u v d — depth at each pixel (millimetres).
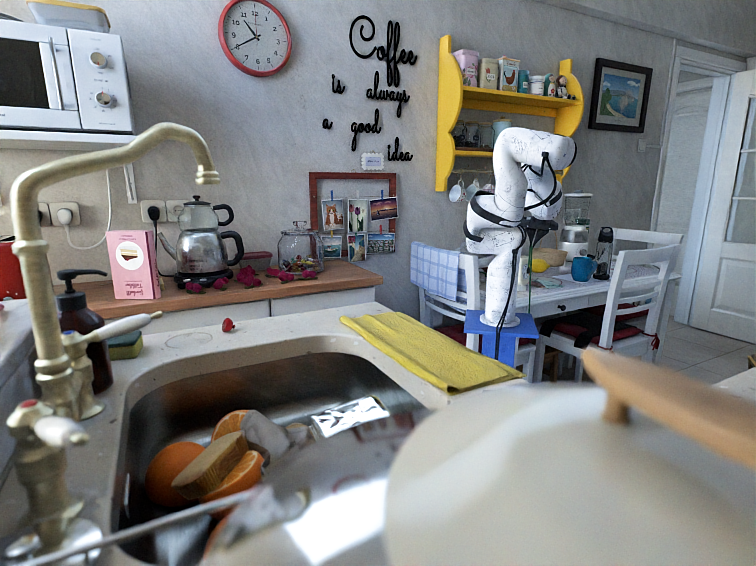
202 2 1502
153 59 1469
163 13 1456
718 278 3376
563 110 2342
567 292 1807
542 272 2172
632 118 2695
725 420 149
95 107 1140
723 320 3368
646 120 2775
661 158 2911
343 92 1802
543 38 2243
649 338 2073
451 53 1939
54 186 1412
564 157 1077
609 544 137
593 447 183
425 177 2077
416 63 1932
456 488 178
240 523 188
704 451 177
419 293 2082
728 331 3344
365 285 1555
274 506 198
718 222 3331
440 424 239
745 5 2894
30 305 429
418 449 218
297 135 1749
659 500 153
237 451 628
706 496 153
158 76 1485
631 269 2244
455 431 221
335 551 173
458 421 233
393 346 778
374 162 1922
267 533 182
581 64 2407
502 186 1132
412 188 2055
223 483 580
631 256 1792
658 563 130
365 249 1975
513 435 197
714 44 2851
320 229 1878
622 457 175
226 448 609
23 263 419
